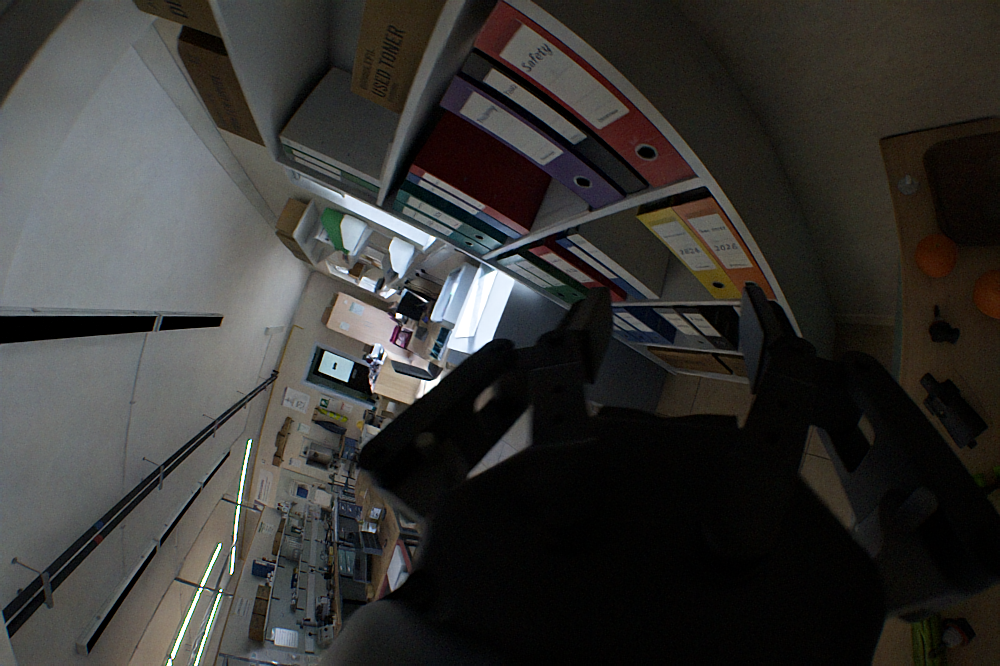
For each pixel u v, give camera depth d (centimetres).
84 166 45.9
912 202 24.5
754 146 41.1
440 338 257.5
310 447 621.9
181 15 21.2
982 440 12.7
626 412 6.7
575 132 37.7
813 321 63.9
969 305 16.6
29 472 40.5
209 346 233.2
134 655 90.7
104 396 91.9
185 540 225.1
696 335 92.7
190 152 104.9
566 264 83.3
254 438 564.8
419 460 7.6
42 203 34.4
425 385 521.3
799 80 31.5
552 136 40.0
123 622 89.2
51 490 51.6
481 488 5.8
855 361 5.1
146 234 98.4
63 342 58.8
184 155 101.4
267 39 33.2
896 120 24.4
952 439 15.6
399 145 51.8
